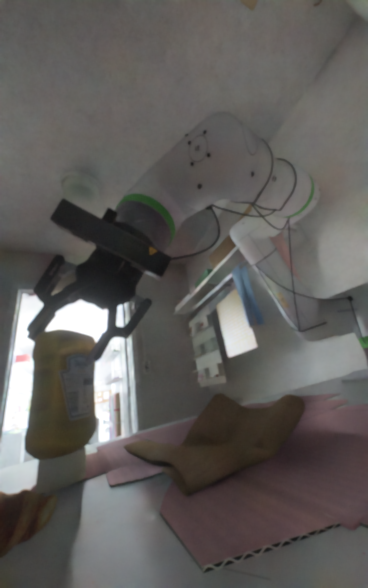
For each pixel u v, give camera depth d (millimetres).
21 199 1585
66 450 201
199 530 98
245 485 130
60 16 890
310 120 1262
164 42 1009
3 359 1648
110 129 1287
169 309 2444
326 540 81
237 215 1858
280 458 160
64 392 215
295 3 976
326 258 1167
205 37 1019
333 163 1141
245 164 294
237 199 372
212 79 1165
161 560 88
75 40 954
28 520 120
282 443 171
